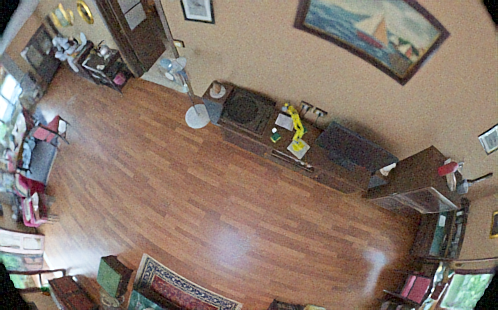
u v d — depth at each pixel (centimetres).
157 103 256.9
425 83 74.3
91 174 216.8
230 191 221.4
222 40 135.4
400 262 184.7
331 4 70.7
